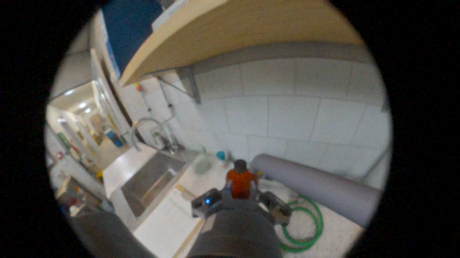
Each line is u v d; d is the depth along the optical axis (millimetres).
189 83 362
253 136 373
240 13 62
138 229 265
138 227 274
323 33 81
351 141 187
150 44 95
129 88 624
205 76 317
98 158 3021
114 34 116
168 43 97
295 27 84
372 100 105
